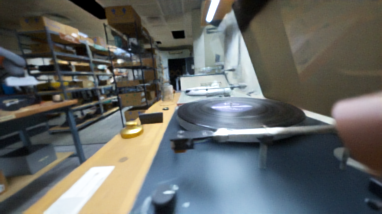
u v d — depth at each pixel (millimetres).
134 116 2662
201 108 344
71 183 245
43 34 2478
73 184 242
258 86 749
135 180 242
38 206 203
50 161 1363
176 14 3555
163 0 2856
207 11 1012
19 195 1250
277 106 315
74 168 1591
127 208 190
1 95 2788
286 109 287
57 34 2451
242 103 367
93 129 2854
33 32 2276
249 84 861
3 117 888
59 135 2647
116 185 233
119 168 277
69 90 2624
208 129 225
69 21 3549
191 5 3147
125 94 2556
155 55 3444
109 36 4958
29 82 1275
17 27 3659
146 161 295
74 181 249
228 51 1255
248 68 861
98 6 2917
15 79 1191
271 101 368
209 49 3555
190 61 7189
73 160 1757
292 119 228
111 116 3795
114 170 272
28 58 3669
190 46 7602
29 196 1231
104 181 244
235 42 1063
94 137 2440
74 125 1474
